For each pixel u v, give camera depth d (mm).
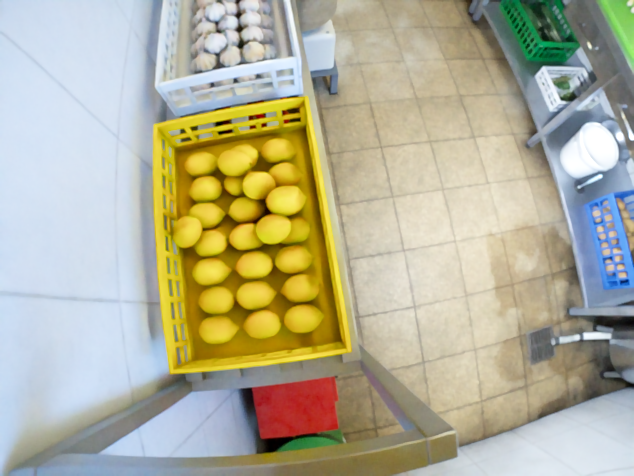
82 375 412
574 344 1669
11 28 338
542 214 1839
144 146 773
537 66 1843
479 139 1942
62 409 351
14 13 344
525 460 1233
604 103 1782
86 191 509
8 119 330
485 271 1777
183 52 869
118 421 415
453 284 1766
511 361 1667
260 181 682
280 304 725
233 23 797
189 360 672
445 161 1913
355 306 1753
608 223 1524
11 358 293
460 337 1706
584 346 1663
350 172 1904
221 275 698
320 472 260
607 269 1522
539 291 1744
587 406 1525
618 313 1299
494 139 1942
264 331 661
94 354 456
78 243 470
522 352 1676
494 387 1640
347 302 731
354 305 1754
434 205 1858
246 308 688
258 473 260
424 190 1877
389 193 1876
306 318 665
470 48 2095
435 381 1660
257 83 767
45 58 399
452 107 1990
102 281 523
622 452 1113
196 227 674
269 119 738
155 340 680
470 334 1707
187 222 667
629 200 1645
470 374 1661
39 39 385
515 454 1311
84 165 508
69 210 455
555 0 1774
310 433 1286
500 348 1685
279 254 698
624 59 1063
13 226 330
